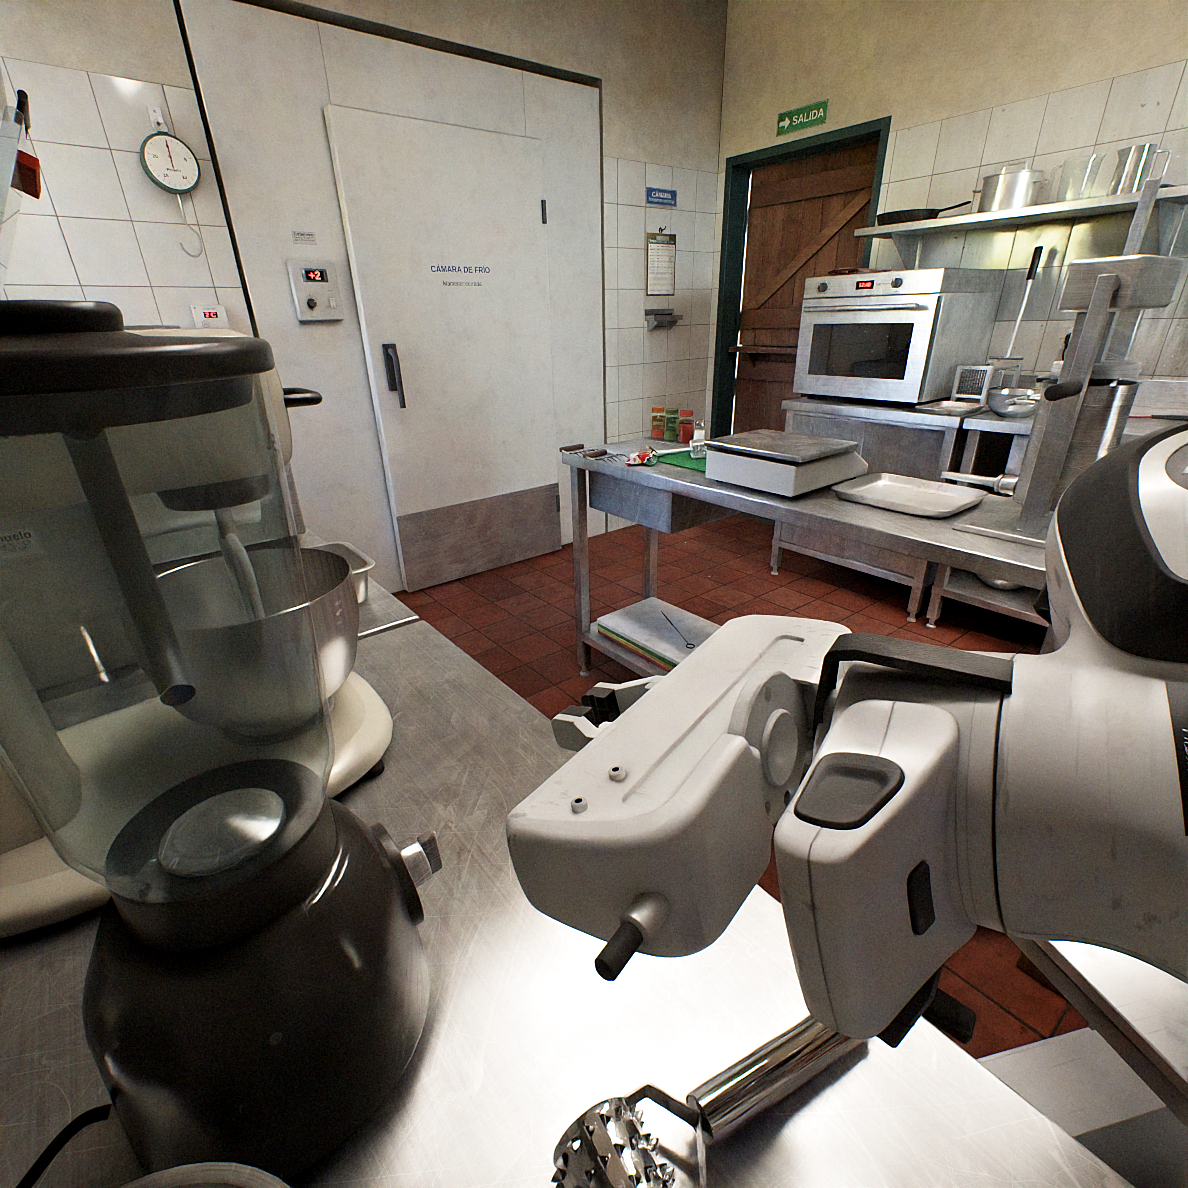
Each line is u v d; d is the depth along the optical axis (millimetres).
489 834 557
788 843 162
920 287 2437
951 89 2720
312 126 2419
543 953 453
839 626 313
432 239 2745
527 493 3473
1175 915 151
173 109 2166
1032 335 2727
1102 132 2394
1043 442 1150
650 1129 355
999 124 2624
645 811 208
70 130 2034
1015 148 2604
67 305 218
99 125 2070
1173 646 167
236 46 2216
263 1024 299
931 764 173
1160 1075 525
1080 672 183
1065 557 206
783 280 3727
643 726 264
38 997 436
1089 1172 336
